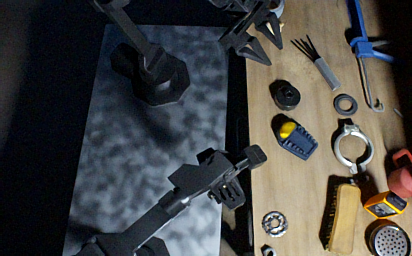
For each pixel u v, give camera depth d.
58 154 2.036
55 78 2.208
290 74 1.132
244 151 0.778
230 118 2.074
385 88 1.104
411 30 1.174
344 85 1.112
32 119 2.118
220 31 1.330
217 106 1.226
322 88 1.111
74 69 2.225
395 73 1.121
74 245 1.084
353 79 1.118
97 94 1.258
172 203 0.668
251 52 0.714
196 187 0.669
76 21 2.352
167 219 0.664
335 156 1.035
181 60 1.293
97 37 2.301
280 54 1.158
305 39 1.174
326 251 0.947
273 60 1.151
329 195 0.997
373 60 1.139
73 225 1.105
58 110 2.132
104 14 2.362
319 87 1.113
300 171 1.024
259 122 1.080
